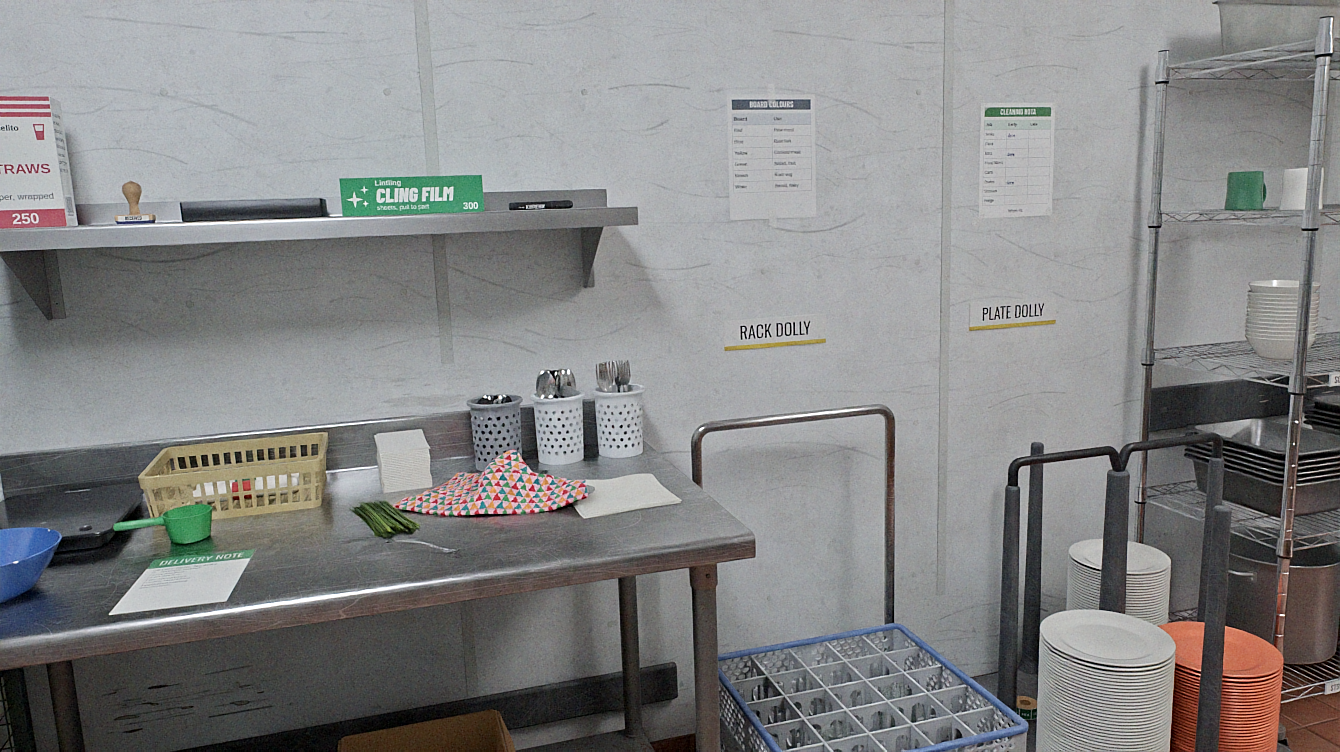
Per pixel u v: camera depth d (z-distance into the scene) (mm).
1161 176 2434
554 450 1958
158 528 1647
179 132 1826
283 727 2059
